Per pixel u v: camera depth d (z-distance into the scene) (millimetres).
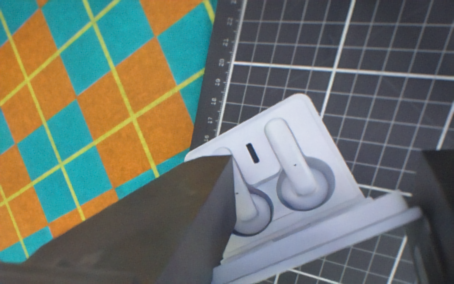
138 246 79
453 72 152
